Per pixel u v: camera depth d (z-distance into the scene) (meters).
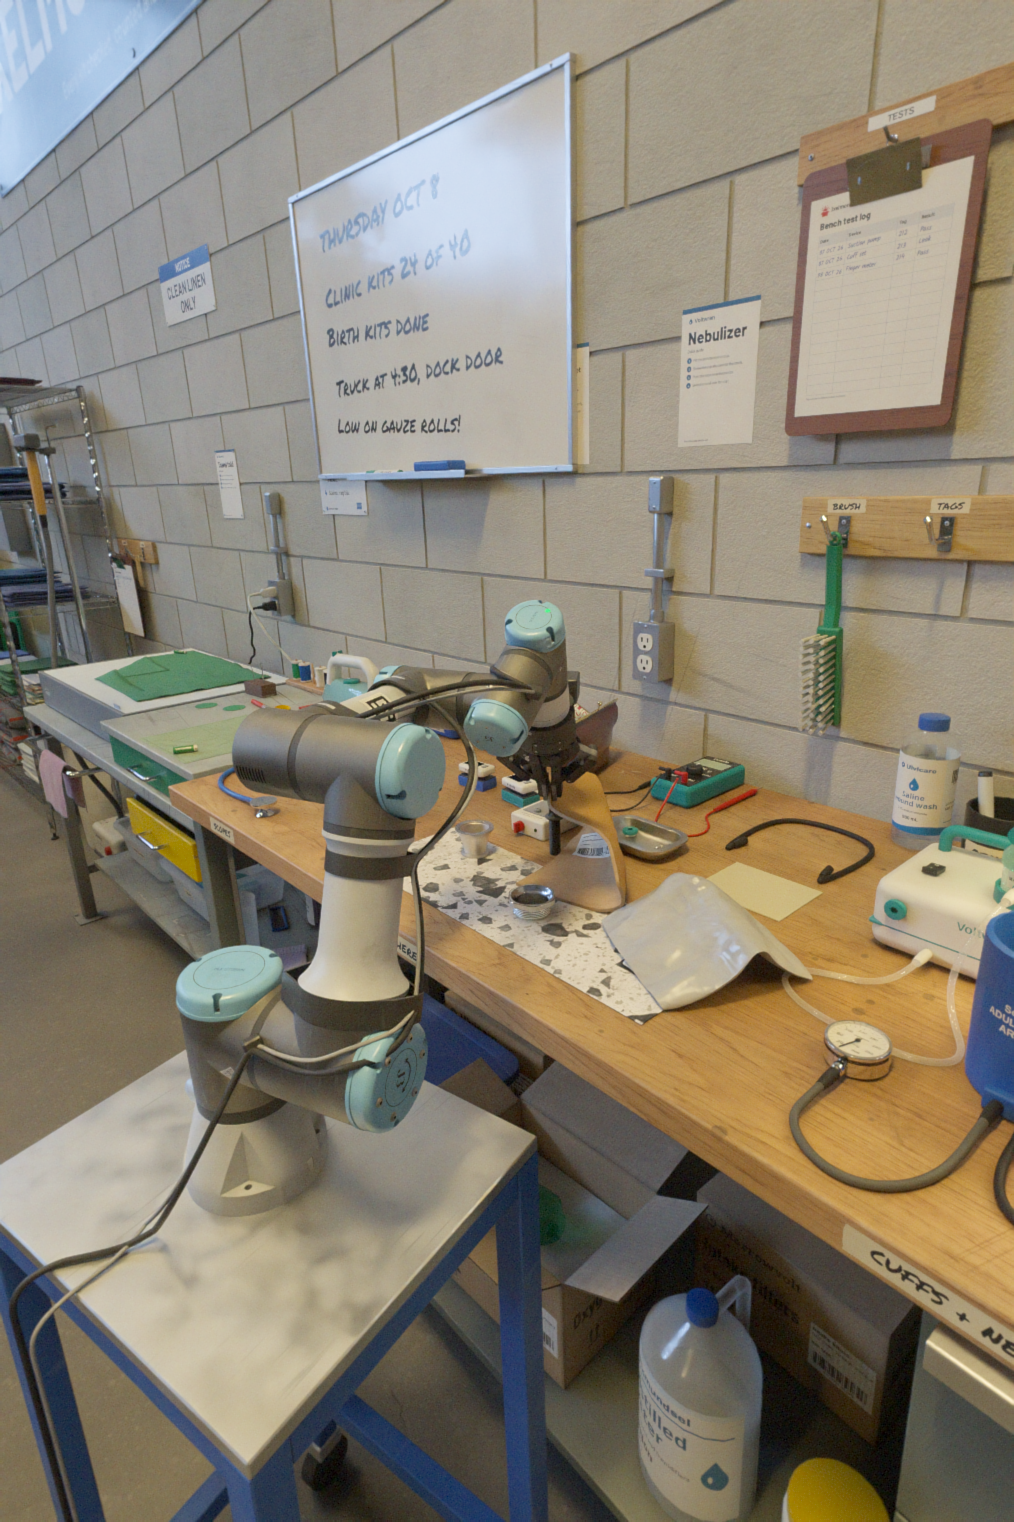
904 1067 0.754
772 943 0.885
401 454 1.946
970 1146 0.653
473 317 1.671
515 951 0.950
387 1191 0.761
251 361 2.362
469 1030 1.686
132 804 2.101
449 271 1.690
